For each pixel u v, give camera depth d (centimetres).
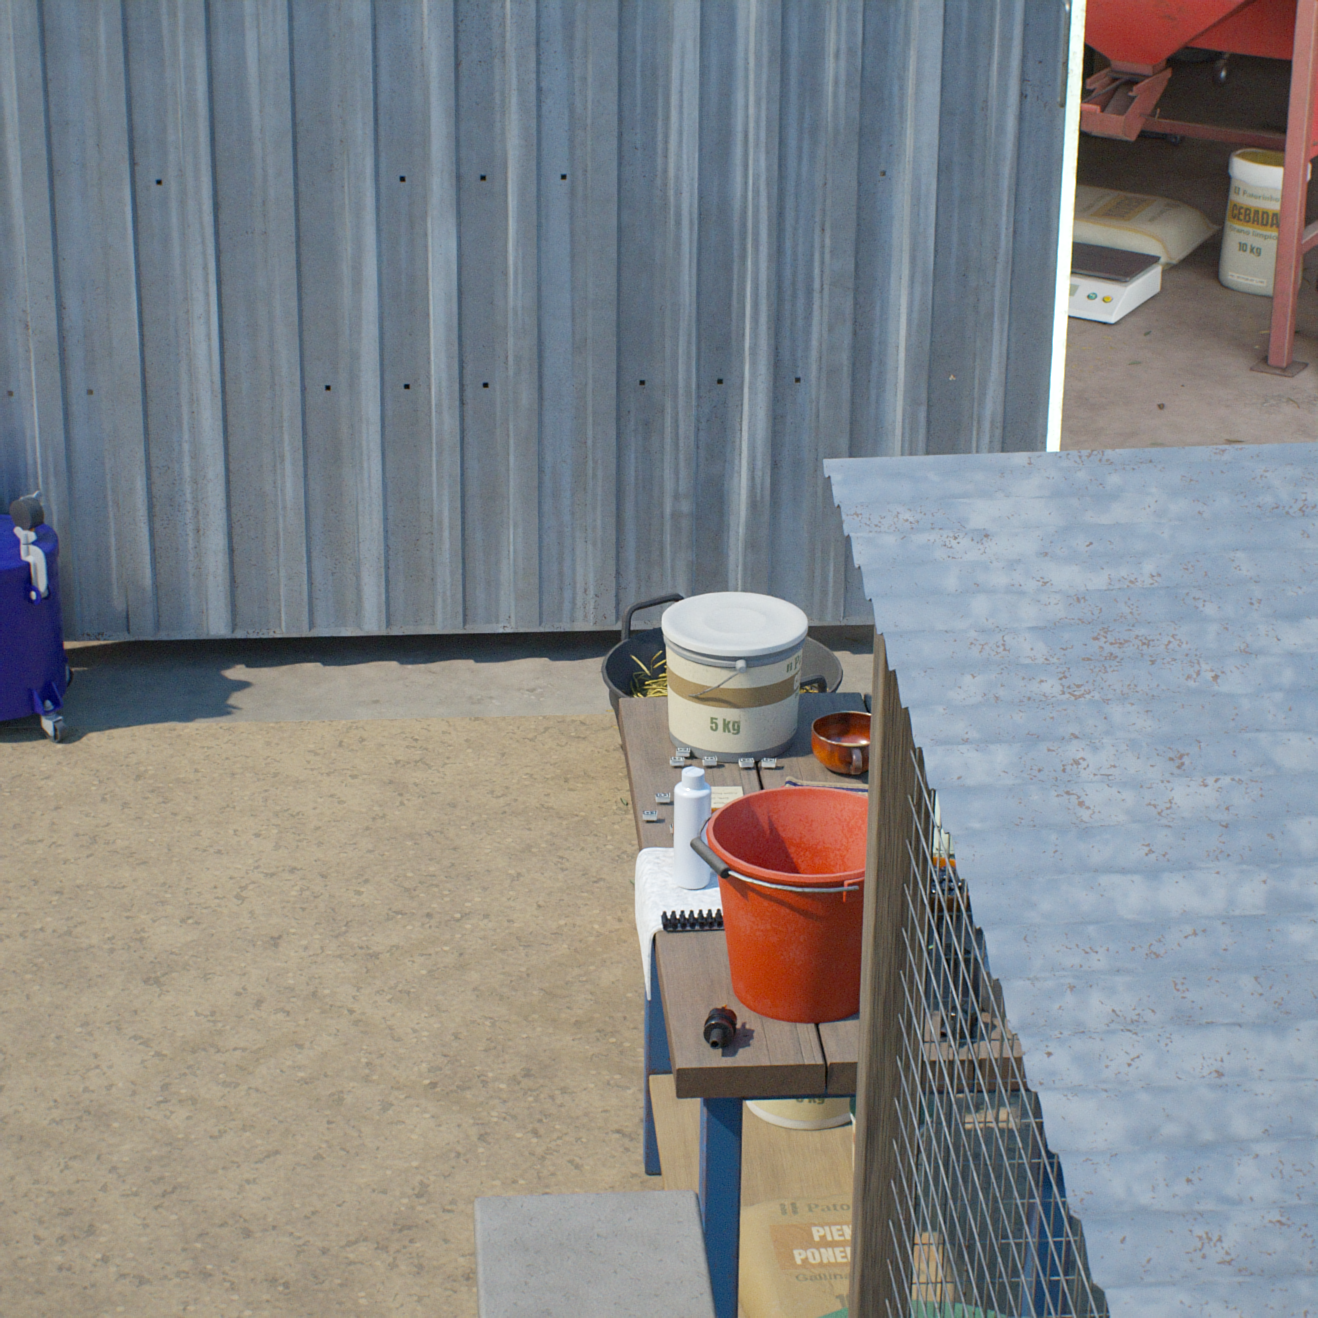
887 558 314.3
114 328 691.6
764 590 726.1
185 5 666.0
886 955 347.6
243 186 684.1
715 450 714.9
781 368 708.6
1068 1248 445.9
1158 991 239.9
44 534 692.1
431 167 683.0
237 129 679.3
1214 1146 220.6
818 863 447.3
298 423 702.9
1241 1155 219.8
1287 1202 217.0
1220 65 1109.1
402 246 691.7
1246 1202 217.2
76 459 704.9
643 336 703.5
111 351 695.4
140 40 670.5
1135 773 273.4
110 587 717.0
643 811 485.8
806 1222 484.0
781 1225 483.2
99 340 694.9
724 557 724.9
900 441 714.9
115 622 720.3
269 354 698.9
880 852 342.7
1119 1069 231.6
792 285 701.4
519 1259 356.1
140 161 680.4
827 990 432.2
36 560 678.6
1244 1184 218.4
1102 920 251.1
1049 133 692.4
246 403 702.8
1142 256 960.8
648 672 662.7
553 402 707.8
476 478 713.4
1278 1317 204.7
